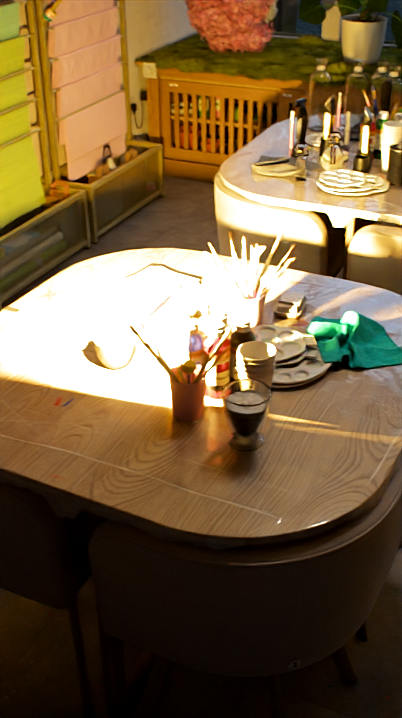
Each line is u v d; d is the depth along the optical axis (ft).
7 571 5.876
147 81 16.602
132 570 5.152
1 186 12.972
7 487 5.430
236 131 17.952
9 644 7.353
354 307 7.173
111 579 5.302
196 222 15.306
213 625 5.127
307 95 15.397
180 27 17.939
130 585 5.241
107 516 5.843
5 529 5.597
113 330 6.449
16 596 7.817
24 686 6.988
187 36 18.298
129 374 6.318
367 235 8.930
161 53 16.798
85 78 14.394
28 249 13.278
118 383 6.215
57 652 7.276
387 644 7.311
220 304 7.244
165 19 17.309
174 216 15.557
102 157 15.490
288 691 6.921
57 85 13.866
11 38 12.588
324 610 5.175
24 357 6.498
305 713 6.747
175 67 16.178
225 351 5.528
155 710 6.784
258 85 15.697
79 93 14.326
